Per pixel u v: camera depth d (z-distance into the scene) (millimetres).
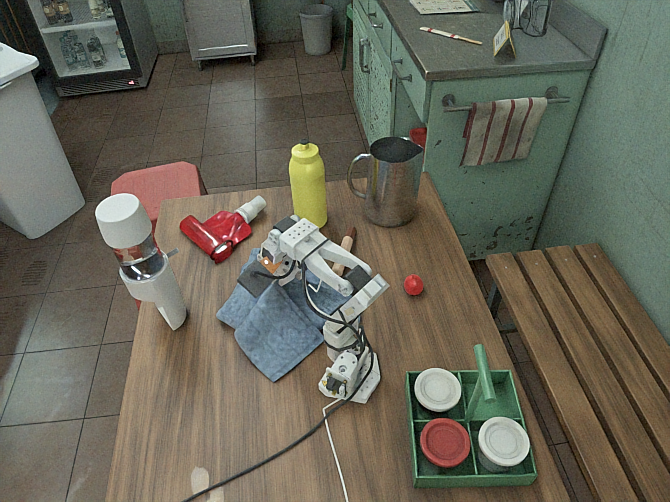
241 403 802
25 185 2074
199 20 3186
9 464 1475
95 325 1862
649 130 1184
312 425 771
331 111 2958
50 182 2175
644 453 1001
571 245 1617
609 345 1197
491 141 1440
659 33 1103
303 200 1030
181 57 3639
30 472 1457
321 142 2716
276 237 705
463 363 841
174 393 819
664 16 1079
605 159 1378
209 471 723
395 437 752
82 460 1483
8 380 1695
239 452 743
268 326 855
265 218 1132
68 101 3215
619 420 1057
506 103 1360
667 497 934
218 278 1003
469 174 1601
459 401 770
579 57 1359
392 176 1001
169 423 780
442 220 1105
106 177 2561
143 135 2849
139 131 2885
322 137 2753
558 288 1336
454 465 657
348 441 750
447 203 1680
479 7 1667
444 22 1571
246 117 2946
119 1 2837
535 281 1357
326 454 737
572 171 1559
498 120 1394
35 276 2060
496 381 802
